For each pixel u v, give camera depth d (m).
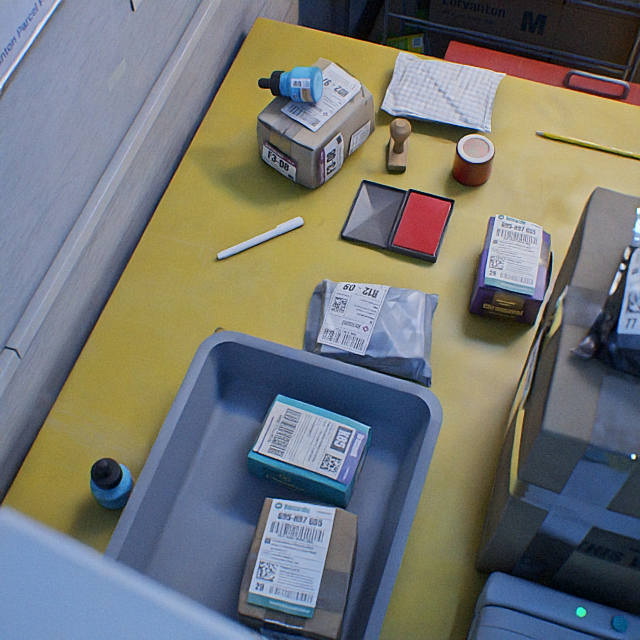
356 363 1.319
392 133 1.461
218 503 1.226
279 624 1.067
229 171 1.505
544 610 1.040
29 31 1.015
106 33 1.200
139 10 1.272
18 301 1.171
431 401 1.223
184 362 1.334
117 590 0.313
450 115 1.526
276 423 1.216
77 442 1.273
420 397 1.226
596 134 1.547
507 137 1.543
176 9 1.389
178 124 1.521
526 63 1.902
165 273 1.408
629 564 1.004
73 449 1.268
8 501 1.231
